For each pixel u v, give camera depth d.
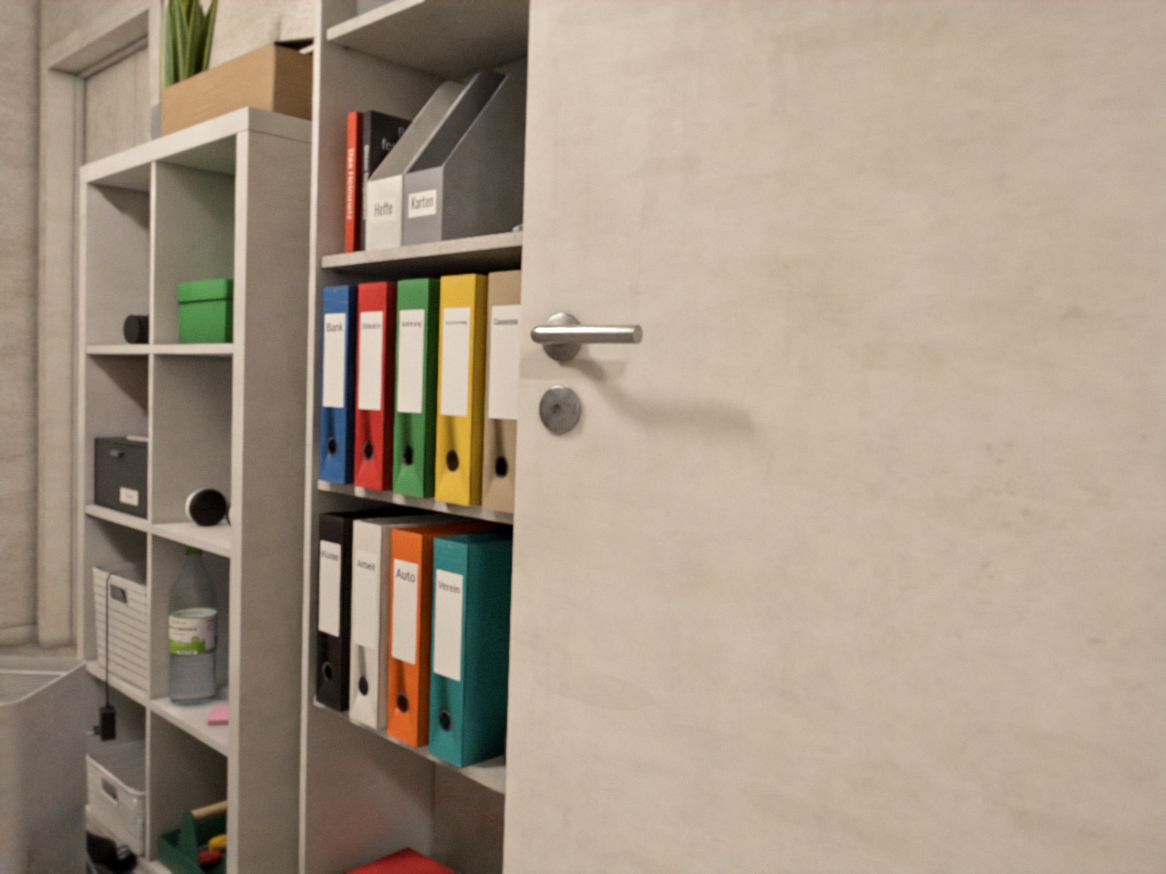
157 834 1.949
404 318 1.452
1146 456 0.763
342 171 1.656
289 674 1.723
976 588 0.835
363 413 1.531
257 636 1.674
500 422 1.308
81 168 2.119
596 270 1.032
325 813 1.714
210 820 2.019
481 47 1.626
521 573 1.097
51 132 3.377
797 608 0.923
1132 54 0.760
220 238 1.965
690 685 0.986
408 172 1.494
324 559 1.617
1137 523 0.768
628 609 1.023
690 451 0.979
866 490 0.884
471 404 1.350
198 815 1.850
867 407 0.881
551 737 1.082
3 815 1.386
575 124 1.041
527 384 1.085
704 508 0.972
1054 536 0.801
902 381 0.864
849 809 0.901
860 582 0.889
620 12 1.007
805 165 0.906
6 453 3.462
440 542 1.402
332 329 1.588
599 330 0.957
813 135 0.901
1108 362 0.776
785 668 0.931
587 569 1.049
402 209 1.500
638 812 1.024
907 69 0.853
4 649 3.441
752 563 0.946
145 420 2.227
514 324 1.285
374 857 1.797
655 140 0.990
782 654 0.932
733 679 0.960
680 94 0.973
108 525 2.182
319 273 1.638
